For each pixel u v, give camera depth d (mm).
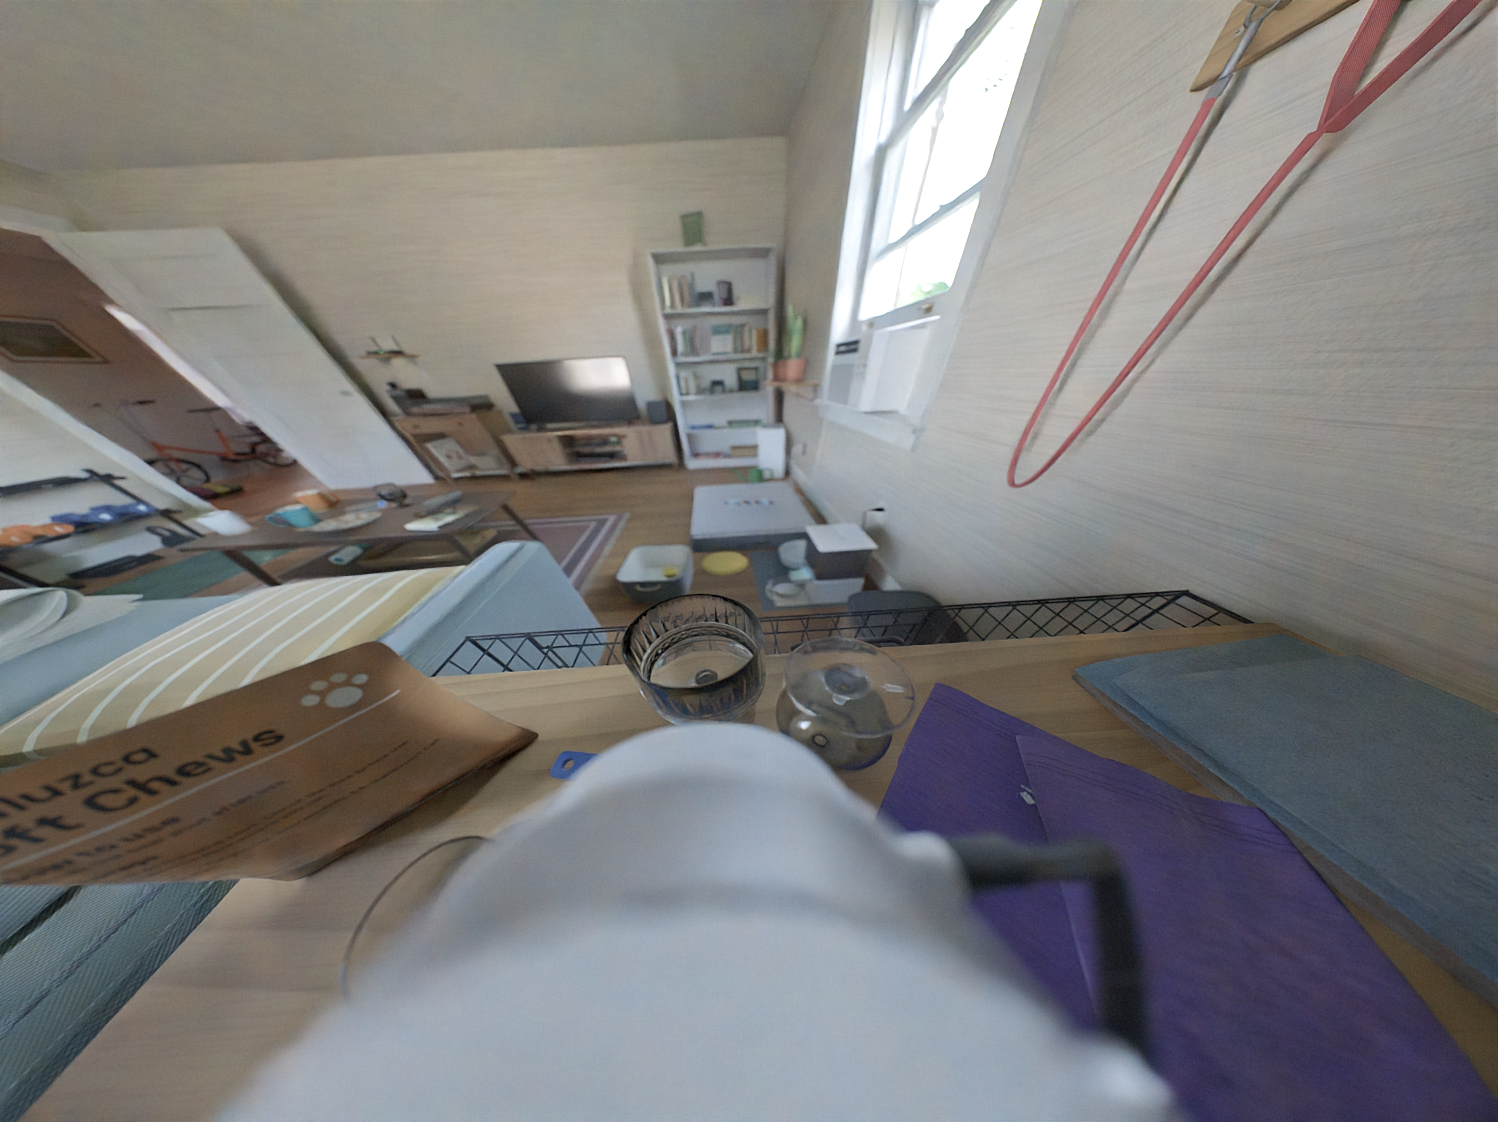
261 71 1291
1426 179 258
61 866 115
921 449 938
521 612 614
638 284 2246
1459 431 257
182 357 2233
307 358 2267
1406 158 265
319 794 153
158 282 1943
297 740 141
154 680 429
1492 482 248
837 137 1236
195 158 1734
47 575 1656
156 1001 157
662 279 2100
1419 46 238
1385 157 273
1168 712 228
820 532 1093
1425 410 268
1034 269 567
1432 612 274
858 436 1345
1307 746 203
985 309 674
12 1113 170
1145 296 429
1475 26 237
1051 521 587
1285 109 315
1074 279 508
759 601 1243
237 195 1873
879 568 1257
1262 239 336
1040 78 510
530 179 1886
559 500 2407
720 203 1993
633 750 78
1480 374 248
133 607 733
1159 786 202
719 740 78
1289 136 315
